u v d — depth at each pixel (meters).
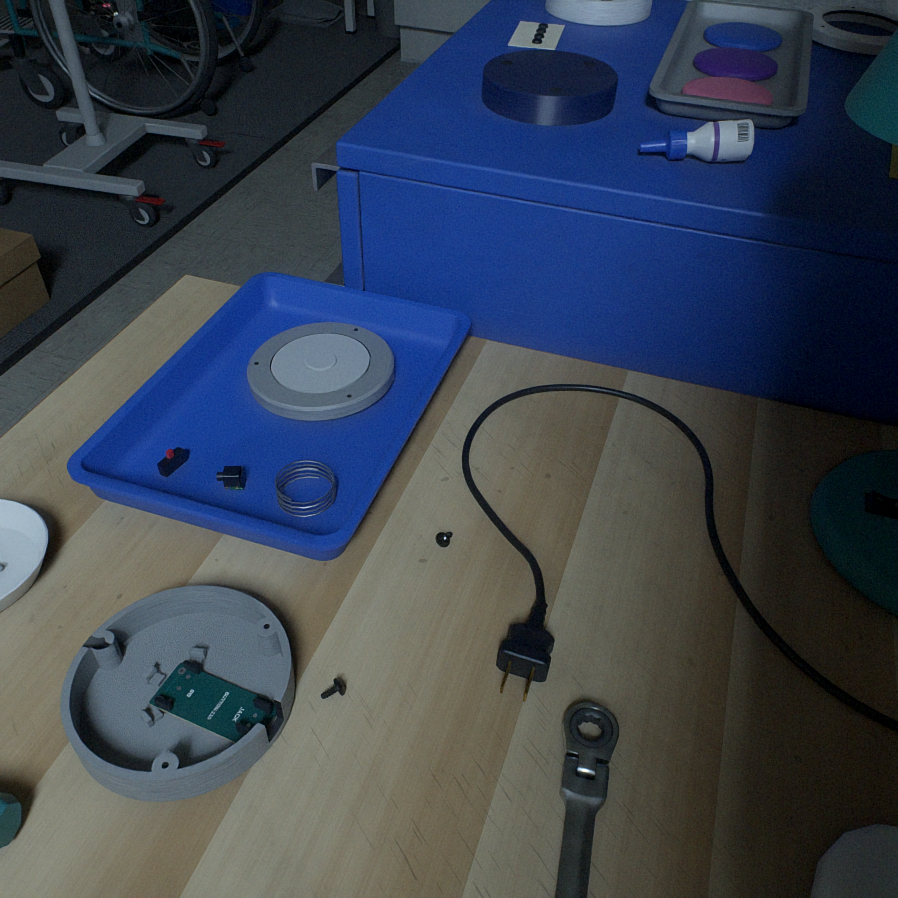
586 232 0.601
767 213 0.553
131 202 2.291
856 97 0.375
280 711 0.414
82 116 2.375
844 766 0.418
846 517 0.516
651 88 0.662
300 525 0.521
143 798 0.390
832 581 0.504
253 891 0.367
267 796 0.398
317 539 0.477
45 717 0.425
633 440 0.594
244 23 3.723
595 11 0.835
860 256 0.551
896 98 0.351
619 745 0.422
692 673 0.454
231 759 0.388
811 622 0.481
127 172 2.599
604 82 0.663
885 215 0.554
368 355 0.627
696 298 0.607
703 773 0.413
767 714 0.437
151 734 0.413
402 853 0.380
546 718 0.432
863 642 0.473
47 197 2.459
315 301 0.685
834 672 0.457
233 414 0.598
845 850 0.367
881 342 0.584
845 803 0.404
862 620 0.484
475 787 0.404
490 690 0.442
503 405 0.619
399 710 0.432
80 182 2.278
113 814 0.390
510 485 0.557
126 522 0.523
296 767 0.409
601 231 0.597
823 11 0.843
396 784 0.404
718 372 0.641
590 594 0.491
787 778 0.412
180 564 0.499
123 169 2.613
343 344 0.638
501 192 0.602
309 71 3.309
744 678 0.453
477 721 0.429
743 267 0.580
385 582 0.493
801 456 0.586
